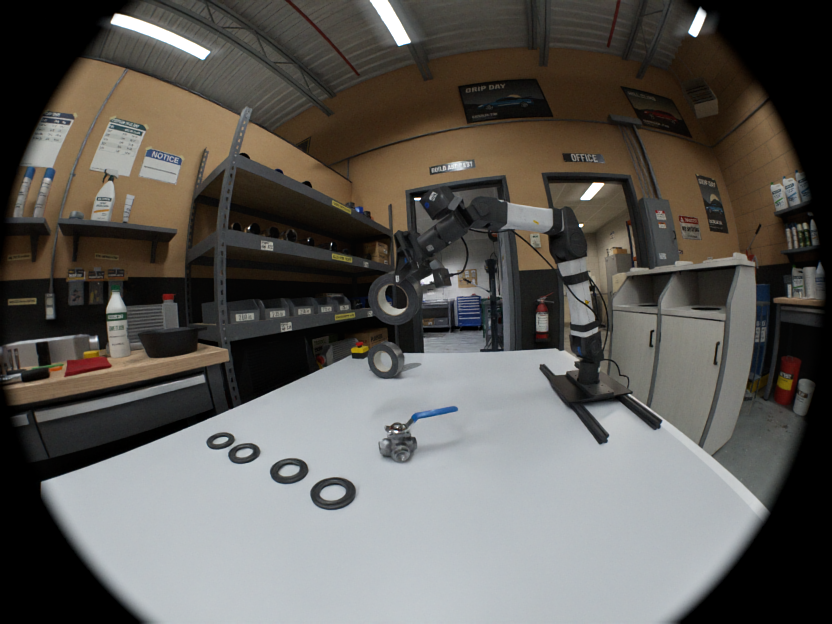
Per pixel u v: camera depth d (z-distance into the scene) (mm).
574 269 478
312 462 349
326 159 2573
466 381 757
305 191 1151
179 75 1002
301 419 517
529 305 1882
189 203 850
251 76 1693
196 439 336
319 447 401
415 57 1666
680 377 698
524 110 1719
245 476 274
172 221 769
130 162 438
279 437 421
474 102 1892
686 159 1022
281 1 726
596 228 5097
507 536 176
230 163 688
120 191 436
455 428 467
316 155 2635
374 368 861
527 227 493
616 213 3791
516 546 157
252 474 284
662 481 142
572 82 1448
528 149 1769
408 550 175
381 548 178
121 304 373
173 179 719
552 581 93
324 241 2030
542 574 107
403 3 1079
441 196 475
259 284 1375
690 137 895
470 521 214
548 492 232
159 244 714
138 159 478
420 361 1062
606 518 144
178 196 775
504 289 2529
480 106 1875
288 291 1626
